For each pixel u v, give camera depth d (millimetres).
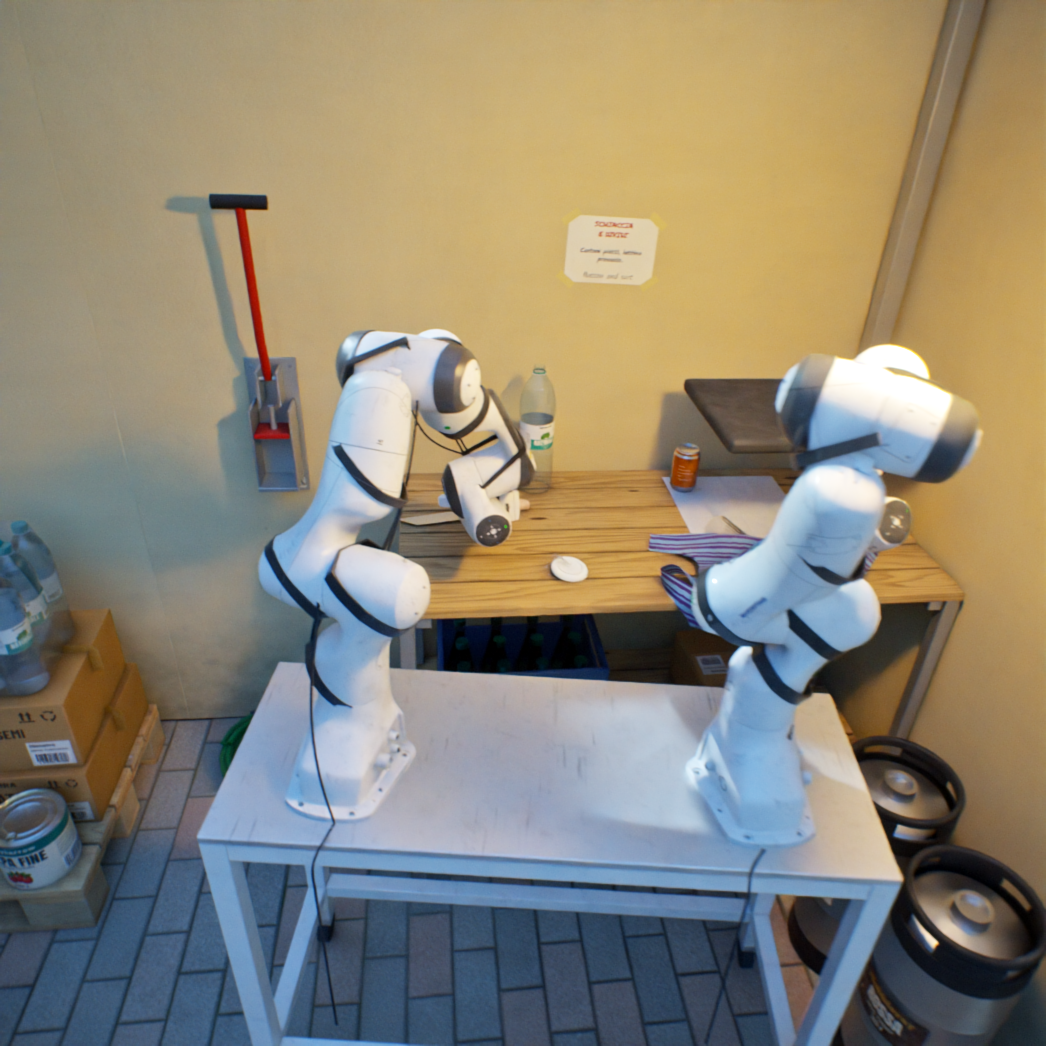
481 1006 1791
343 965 1855
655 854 1181
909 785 1684
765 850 1195
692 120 1763
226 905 1256
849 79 1756
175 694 2432
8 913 1904
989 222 1666
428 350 1161
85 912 1875
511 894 1797
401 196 1778
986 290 1680
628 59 1688
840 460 917
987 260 1675
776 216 1891
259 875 2041
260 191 1741
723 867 1167
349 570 1106
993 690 1687
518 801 1252
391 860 1186
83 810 1959
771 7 1668
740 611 1098
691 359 2055
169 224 1755
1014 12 1582
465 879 2058
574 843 1191
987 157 1668
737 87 1739
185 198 1732
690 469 2022
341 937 1912
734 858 1181
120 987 1792
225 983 1812
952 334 1794
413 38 1626
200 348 1902
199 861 2069
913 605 1965
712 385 1883
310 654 1222
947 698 1841
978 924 1412
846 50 1725
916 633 1955
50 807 1842
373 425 1092
